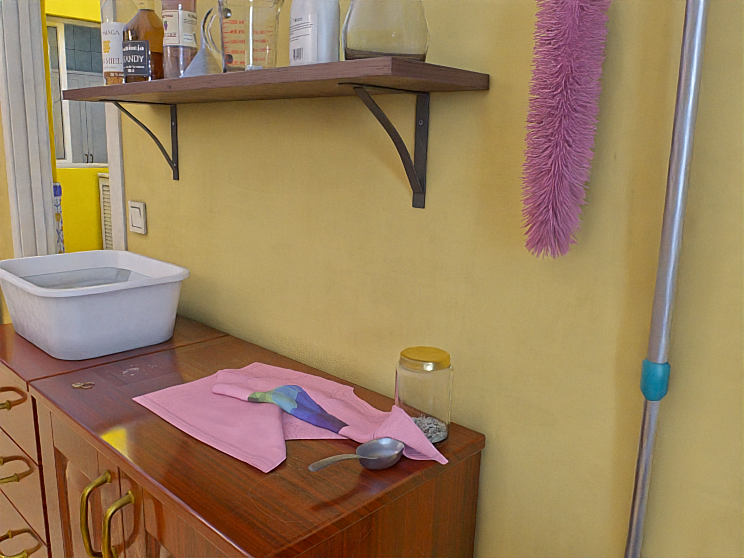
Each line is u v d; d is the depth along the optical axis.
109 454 0.879
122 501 0.852
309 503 0.754
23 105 2.284
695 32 0.651
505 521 0.967
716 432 0.735
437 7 0.926
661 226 0.748
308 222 1.193
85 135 7.357
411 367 0.882
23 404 1.160
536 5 0.819
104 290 1.182
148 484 0.801
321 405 1.010
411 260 1.028
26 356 1.223
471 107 0.909
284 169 1.222
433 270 0.999
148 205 1.624
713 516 0.750
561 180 0.757
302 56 0.954
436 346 1.016
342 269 1.146
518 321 0.903
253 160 1.287
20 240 2.361
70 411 0.984
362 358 1.141
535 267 0.873
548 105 0.733
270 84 0.897
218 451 0.874
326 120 1.122
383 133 1.033
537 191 0.758
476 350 0.962
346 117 1.086
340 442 0.912
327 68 0.804
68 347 1.195
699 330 0.734
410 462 0.860
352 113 1.075
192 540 0.755
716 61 0.683
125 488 0.876
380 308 1.092
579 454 0.864
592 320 0.825
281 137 1.215
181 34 1.227
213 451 0.873
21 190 2.327
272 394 1.009
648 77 0.735
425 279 1.013
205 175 1.418
